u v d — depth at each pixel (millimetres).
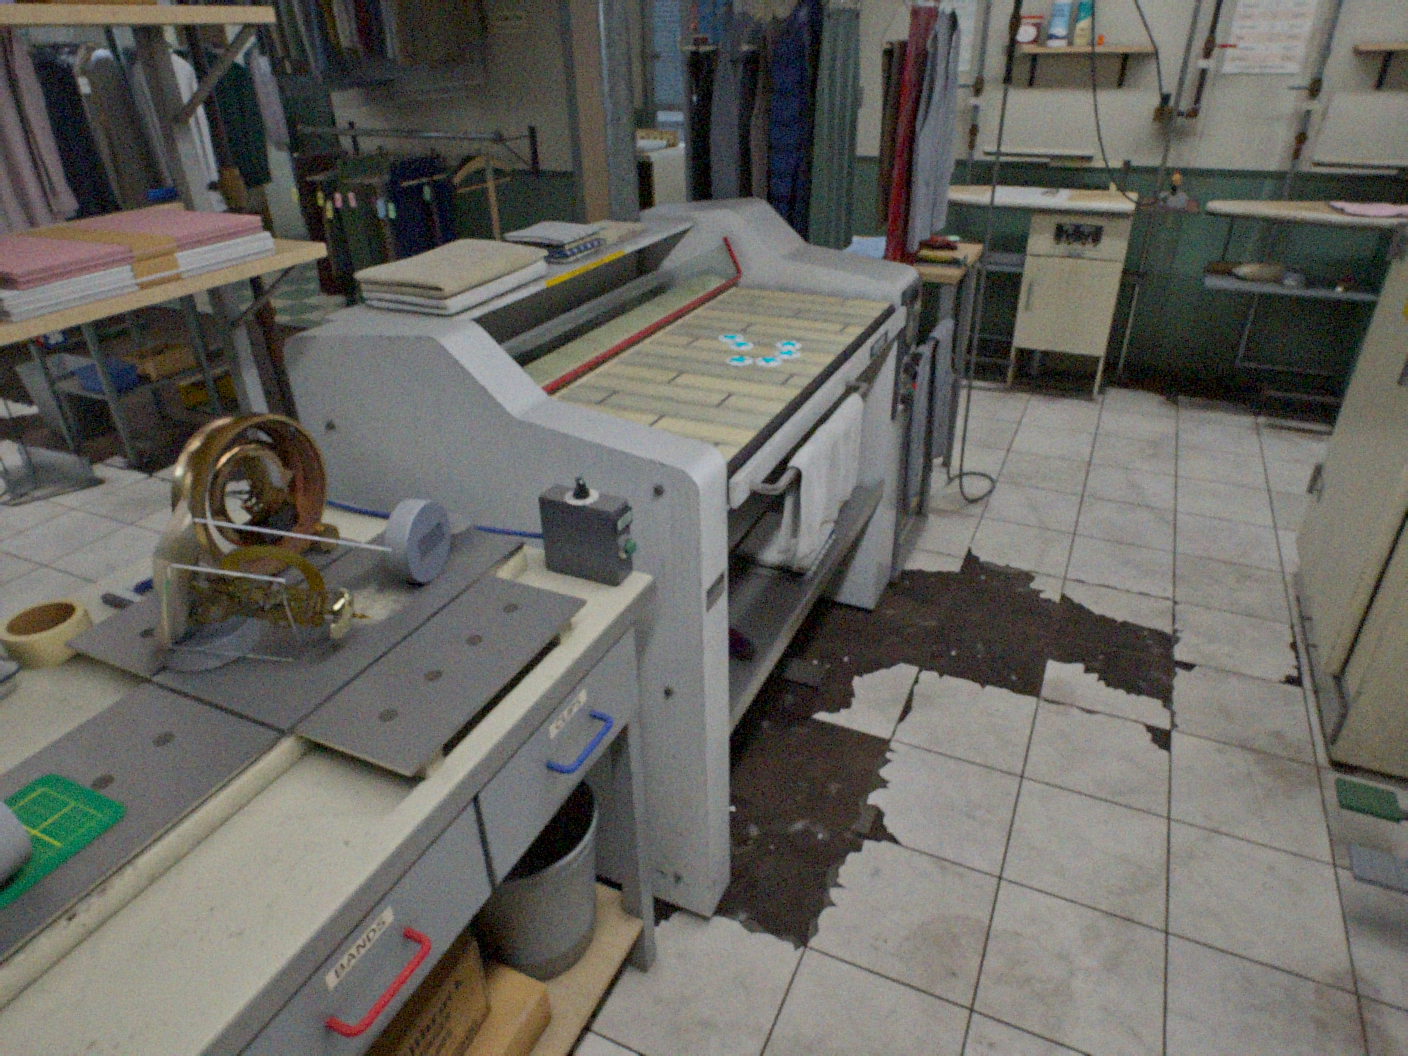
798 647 2700
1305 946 1797
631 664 1361
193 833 914
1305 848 2008
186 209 1366
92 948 822
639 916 1692
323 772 1013
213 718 1022
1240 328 4378
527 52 4246
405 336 1476
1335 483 2502
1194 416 4195
